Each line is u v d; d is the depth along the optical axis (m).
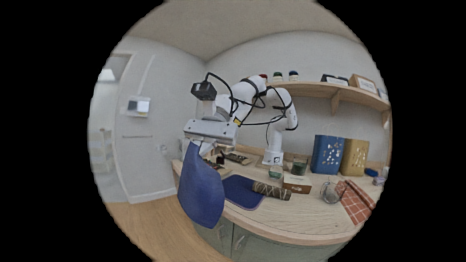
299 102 0.576
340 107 0.381
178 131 1.135
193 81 1.199
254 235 0.152
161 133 0.919
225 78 0.997
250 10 0.307
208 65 1.244
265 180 0.351
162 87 0.820
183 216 0.681
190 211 0.160
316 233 0.065
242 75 0.859
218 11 0.310
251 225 0.136
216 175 0.225
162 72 0.748
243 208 0.188
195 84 0.149
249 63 0.808
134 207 0.342
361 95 0.169
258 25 0.521
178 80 0.989
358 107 0.265
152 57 0.513
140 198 0.519
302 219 0.125
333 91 0.324
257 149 0.754
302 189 0.232
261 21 0.451
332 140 0.329
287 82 0.437
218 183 0.209
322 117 0.480
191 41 0.725
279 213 0.165
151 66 0.576
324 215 0.105
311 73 0.487
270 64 0.682
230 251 0.215
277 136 0.511
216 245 0.279
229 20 0.463
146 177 0.697
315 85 0.357
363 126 0.244
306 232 0.081
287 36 0.524
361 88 0.149
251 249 0.148
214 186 0.188
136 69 0.406
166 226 0.420
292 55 0.550
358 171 0.184
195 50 0.941
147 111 0.675
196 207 0.157
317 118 0.503
